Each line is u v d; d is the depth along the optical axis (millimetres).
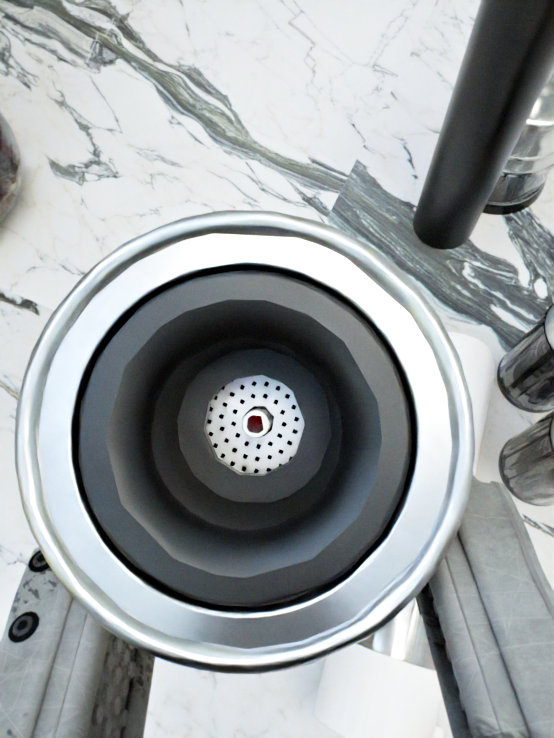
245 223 81
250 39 537
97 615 78
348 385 83
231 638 80
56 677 85
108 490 81
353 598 80
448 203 399
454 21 536
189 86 519
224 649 79
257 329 85
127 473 82
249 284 82
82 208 477
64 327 81
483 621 82
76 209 477
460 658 79
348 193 473
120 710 100
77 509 81
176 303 82
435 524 80
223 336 86
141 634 78
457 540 93
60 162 494
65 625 92
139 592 80
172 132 502
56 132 506
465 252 450
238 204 473
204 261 83
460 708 93
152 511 82
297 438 123
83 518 81
